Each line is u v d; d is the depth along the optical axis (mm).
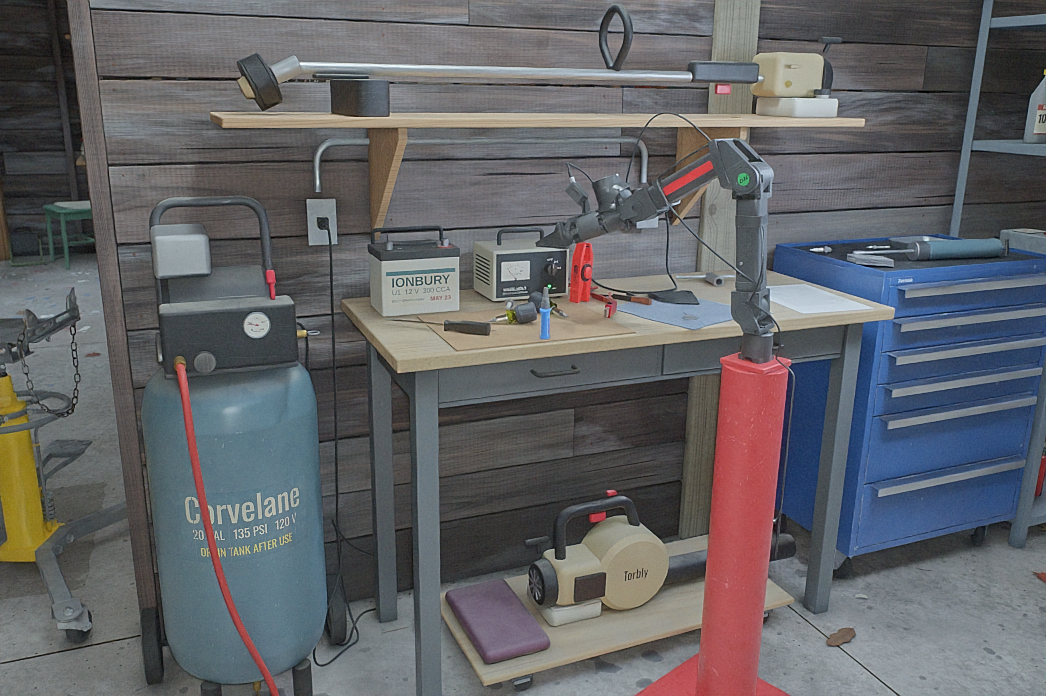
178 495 1844
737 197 1755
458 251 2114
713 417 2850
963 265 2458
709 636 1973
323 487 2414
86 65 1937
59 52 7123
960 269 2452
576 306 2205
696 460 2869
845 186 2840
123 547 2816
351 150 2208
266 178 2144
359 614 2481
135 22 1953
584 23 2358
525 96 2347
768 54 2359
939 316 2452
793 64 2313
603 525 2384
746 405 1794
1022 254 2700
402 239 2318
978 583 2690
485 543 2664
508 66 2306
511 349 1861
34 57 7149
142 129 2014
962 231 3094
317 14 2094
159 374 1907
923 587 2663
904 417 2481
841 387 2326
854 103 2769
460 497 2587
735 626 1930
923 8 2777
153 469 1872
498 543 2682
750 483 1836
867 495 2542
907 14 2759
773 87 2346
